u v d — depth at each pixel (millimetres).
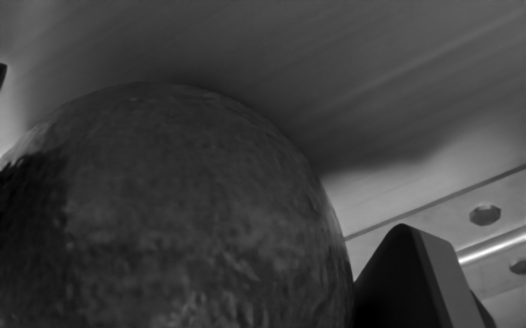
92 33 109
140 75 115
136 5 105
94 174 84
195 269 80
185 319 78
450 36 109
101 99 96
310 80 115
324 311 88
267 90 117
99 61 113
